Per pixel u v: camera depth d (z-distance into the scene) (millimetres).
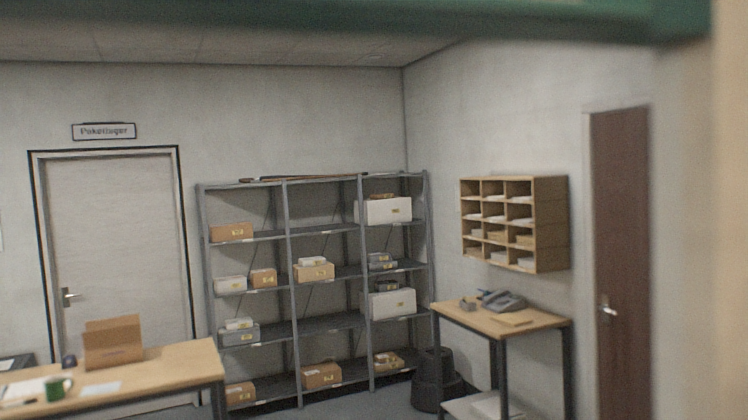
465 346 4091
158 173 4053
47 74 3656
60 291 3848
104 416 4010
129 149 4004
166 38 3249
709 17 1051
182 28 803
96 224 3912
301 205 4402
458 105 3878
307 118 4377
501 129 3428
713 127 1083
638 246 2543
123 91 3843
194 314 4126
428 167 4386
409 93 4585
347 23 830
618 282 2675
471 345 4008
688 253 1160
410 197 4304
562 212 2909
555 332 3122
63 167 3808
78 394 2376
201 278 4130
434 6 804
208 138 4088
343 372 4347
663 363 1244
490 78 3489
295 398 4228
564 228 2921
